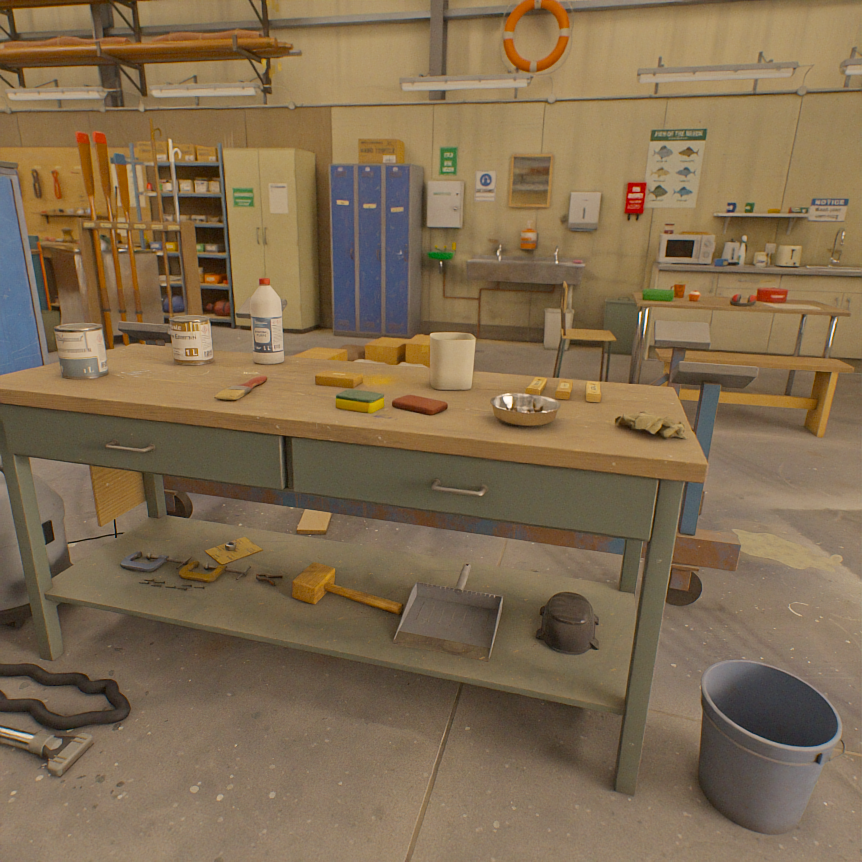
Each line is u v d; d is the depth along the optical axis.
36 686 1.709
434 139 6.589
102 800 1.381
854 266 5.950
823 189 5.836
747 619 2.074
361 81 6.834
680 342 2.604
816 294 5.587
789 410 4.522
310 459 1.361
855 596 2.224
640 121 6.054
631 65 6.135
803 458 3.567
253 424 1.357
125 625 1.968
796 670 1.840
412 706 1.664
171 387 1.554
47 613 1.764
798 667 1.853
